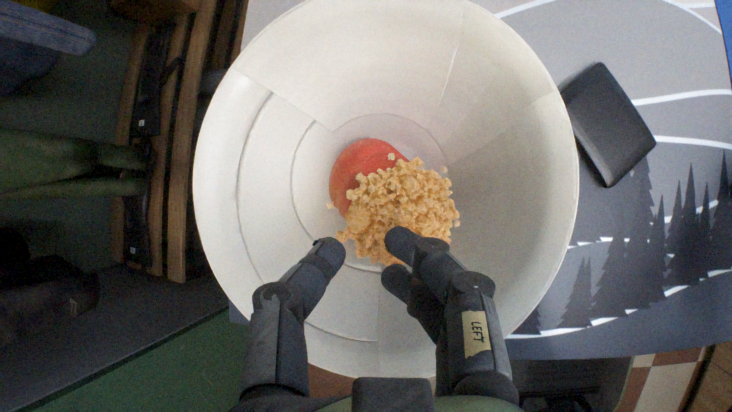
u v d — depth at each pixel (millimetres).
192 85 746
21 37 195
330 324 276
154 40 746
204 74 967
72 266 338
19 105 479
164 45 740
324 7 239
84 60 649
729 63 247
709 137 269
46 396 260
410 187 248
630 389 946
